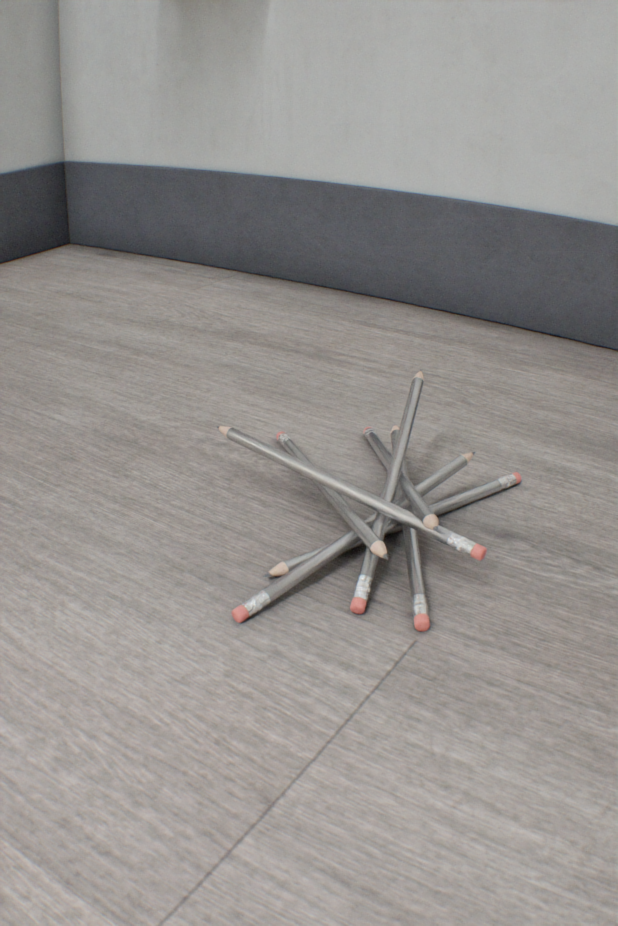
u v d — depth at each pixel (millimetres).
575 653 362
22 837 267
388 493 434
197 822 279
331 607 393
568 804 285
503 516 468
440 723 325
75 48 939
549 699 336
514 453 539
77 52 939
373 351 704
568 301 731
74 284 891
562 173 690
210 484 497
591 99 647
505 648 366
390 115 758
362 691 342
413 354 700
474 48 684
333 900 251
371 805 288
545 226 714
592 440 558
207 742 314
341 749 313
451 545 396
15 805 280
